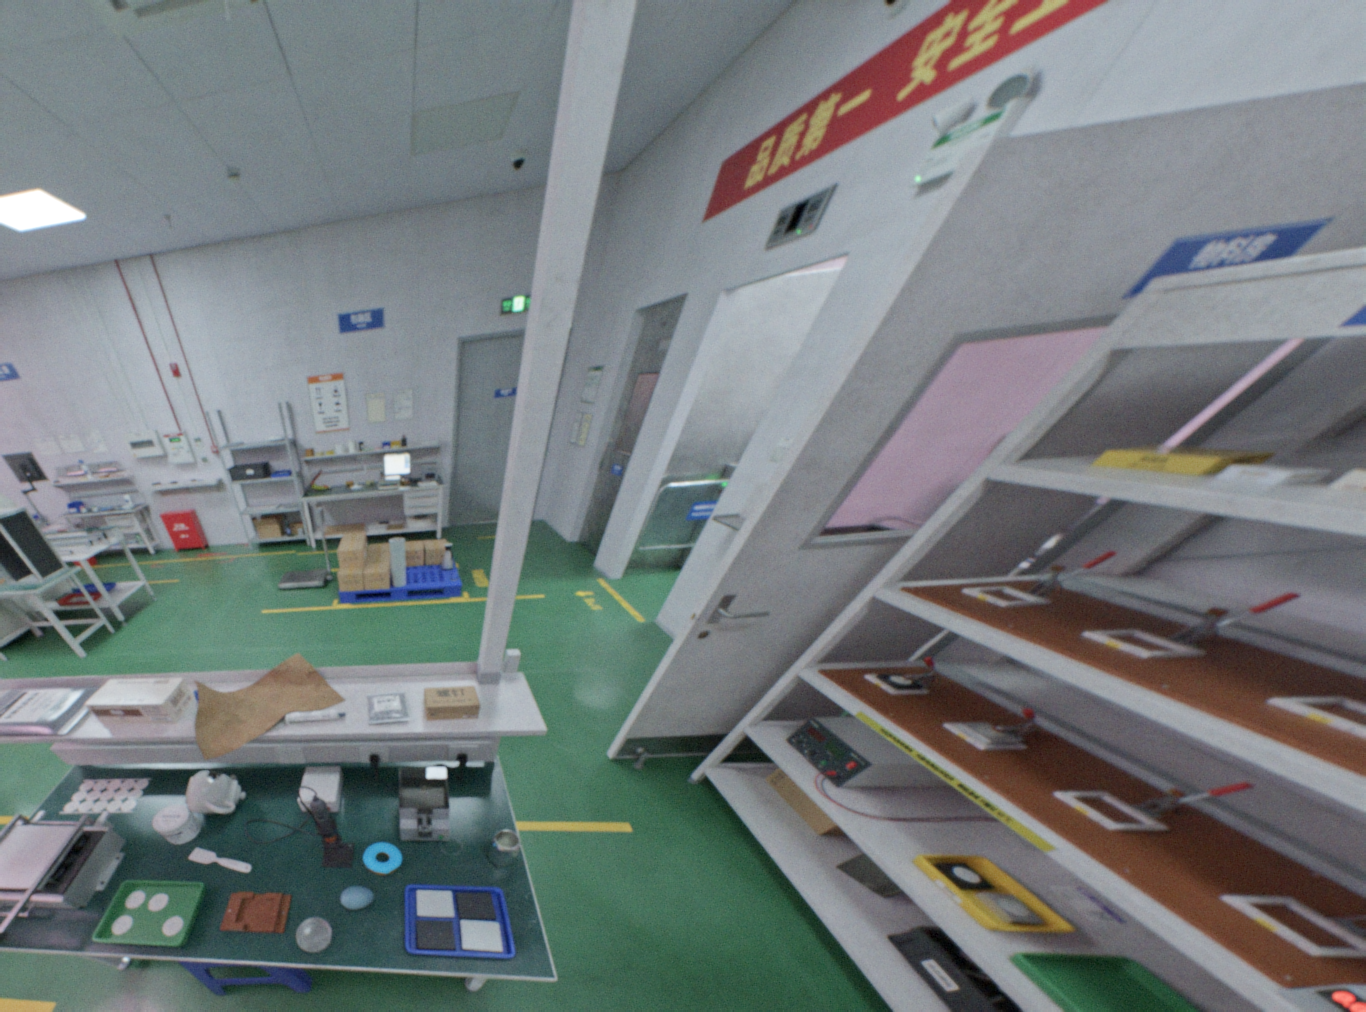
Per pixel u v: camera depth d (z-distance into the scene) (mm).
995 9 1321
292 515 5927
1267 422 926
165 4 1599
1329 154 714
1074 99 1176
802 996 1292
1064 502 1151
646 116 2756
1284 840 798
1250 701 705
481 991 1385
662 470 3216
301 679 1030
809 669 1392
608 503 4116
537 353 518
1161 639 841
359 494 4973
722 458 3318
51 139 2290
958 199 758
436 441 4909
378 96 2265
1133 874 791
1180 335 707
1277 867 777
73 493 5888
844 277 1794
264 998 1430
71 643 3560
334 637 3523
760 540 1248
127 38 1744
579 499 4562
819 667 1399
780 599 1402
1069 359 1818
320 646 3420
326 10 1725
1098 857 822
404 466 5182
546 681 2732
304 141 2579
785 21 2029
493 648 882
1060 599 1009
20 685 1147
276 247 3968
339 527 5689
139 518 5866
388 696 928
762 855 1661
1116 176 735
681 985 1345
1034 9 1241
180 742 1277
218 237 3853
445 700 854
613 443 3986
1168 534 1021
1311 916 707
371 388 4751
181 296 4270
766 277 2193
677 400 2899
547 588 3897
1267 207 758
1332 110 682
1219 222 773
